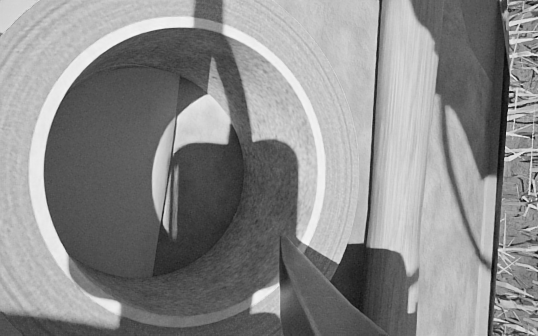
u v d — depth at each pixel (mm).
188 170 170
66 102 148
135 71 159
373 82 221
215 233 174
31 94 98
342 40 212
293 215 143
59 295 99
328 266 138
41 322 97
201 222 172
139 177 159
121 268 154
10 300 94
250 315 123
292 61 133
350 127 144
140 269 158
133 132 158
